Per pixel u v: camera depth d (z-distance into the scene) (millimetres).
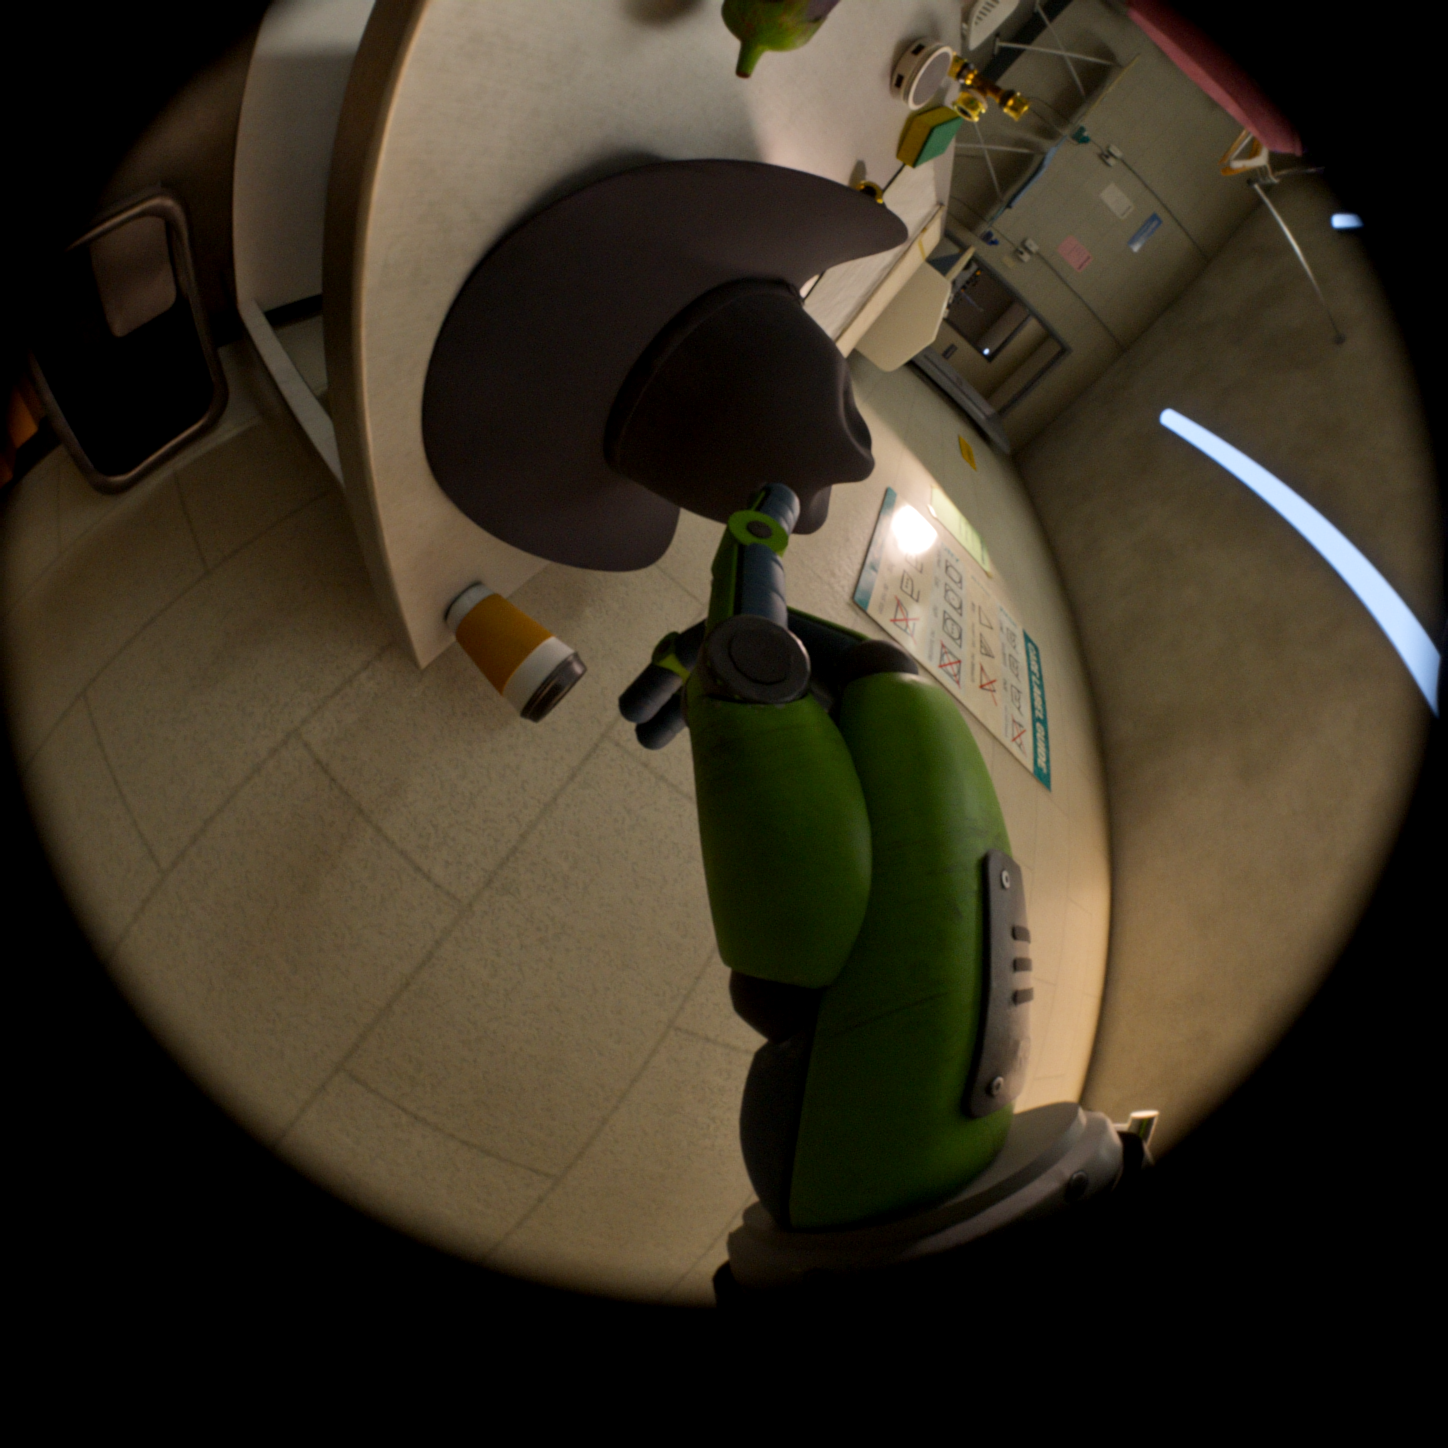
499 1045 164
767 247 184
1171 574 1092
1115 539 1528
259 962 99
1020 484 2570
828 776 54
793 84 117
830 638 88
